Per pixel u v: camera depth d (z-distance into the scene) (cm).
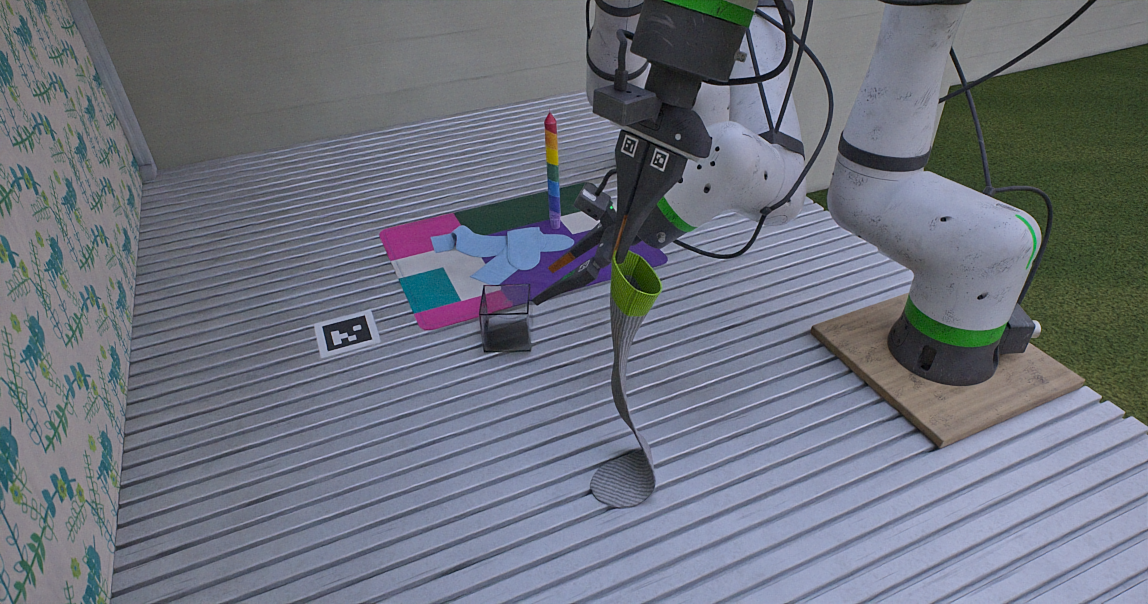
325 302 127.5
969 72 426.3
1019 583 81.8
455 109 241.1
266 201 157.5
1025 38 428.9
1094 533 86.8
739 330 118.8
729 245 139.3
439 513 91.3
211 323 123.5
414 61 227.3
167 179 167.7
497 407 106.0
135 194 155.3
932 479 93.7
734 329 119.0
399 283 131.6
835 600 80.6
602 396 107.3
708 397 106.6
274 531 89.7
